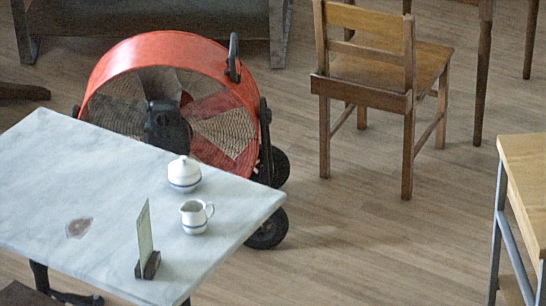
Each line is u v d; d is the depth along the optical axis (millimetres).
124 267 3506
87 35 5699
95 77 4508
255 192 3772
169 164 3900
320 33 4627
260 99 4545
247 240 4652
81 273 3491
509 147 3469
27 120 4121
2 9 6254
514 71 5661
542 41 5870
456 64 5722
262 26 5719
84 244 3592
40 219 3691
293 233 4760
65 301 4136
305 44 5902
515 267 3445
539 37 5900
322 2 4543
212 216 3683
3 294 3821
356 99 4660
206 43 4507
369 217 4828
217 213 3694
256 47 5890
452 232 4741
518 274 3416
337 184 5005
